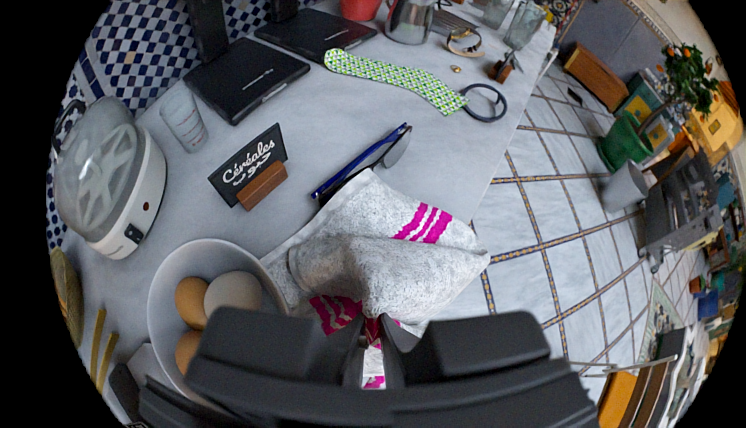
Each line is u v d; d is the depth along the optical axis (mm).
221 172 188
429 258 184
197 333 129
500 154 344
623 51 2019
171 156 242
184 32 242
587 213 1577
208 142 263
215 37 276
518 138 1718
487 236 1319
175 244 204
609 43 2105
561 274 1312
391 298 133
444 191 298
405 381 52
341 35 378
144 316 156
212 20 244
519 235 1363
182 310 135
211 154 257
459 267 201
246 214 239
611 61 2284
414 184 294
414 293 150
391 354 78
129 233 153
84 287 117
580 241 1451
